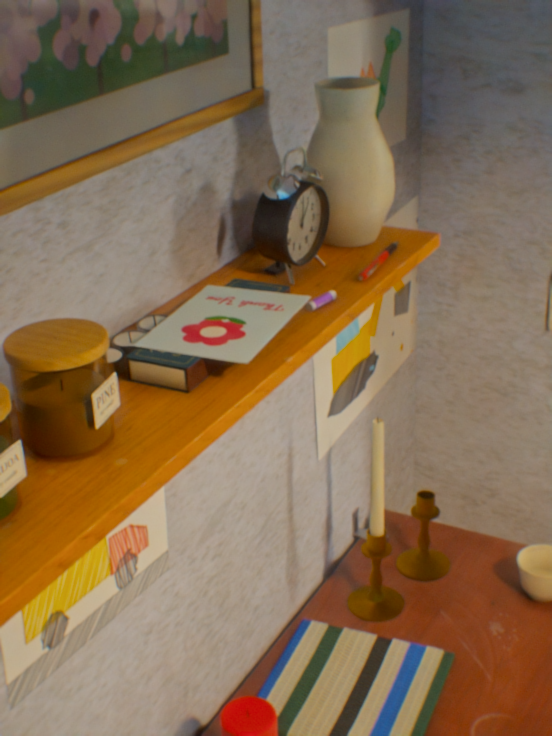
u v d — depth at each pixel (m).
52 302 1.049
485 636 1.638
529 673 1.560
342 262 1.320
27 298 1.014
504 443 2.013
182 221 1.229
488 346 1.949
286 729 1.466
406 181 1.823
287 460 1.599
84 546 0.816
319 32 1.443
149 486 0.884
